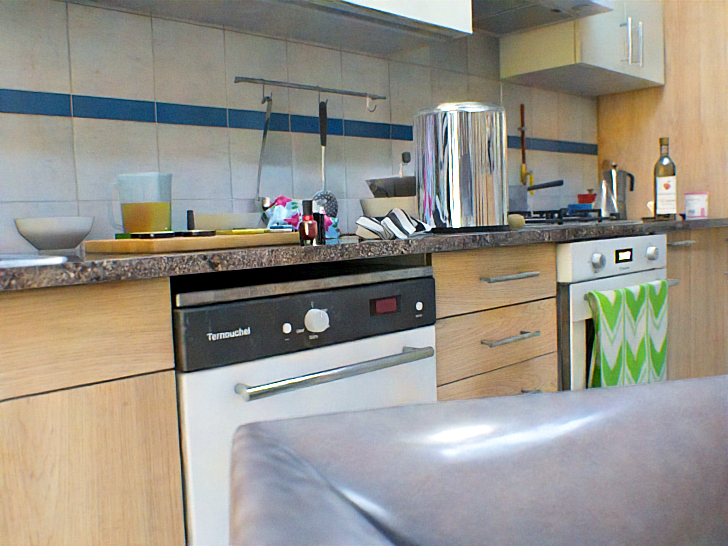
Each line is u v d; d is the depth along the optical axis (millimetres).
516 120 2718
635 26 2673
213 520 1120
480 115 1627
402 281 1414
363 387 1345
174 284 1236
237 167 1841
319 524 549
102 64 1582
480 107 1628
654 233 2251
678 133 2887
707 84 2788
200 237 1172
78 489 979
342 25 1835
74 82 1539
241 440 745
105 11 1582
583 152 3081
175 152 1716
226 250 1136
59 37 1513
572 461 786
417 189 1718
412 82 2301
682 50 2847
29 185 1479
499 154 1663
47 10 1493
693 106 2834
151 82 1666
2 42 1432
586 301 1870
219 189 1806
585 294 1859
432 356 1483
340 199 2095
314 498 609
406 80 2281
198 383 1095
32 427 933
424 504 732
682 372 2442
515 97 2710
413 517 726
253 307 1159
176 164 1719
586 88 2905
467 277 1578
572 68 2487
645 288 1976
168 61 1695
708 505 830
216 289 1119
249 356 1156
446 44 2416
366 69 2155
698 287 2523
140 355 1040
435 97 2382
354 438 784
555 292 1839
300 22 1792
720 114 2761
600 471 785
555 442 801
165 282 1065
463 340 1574
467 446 781
